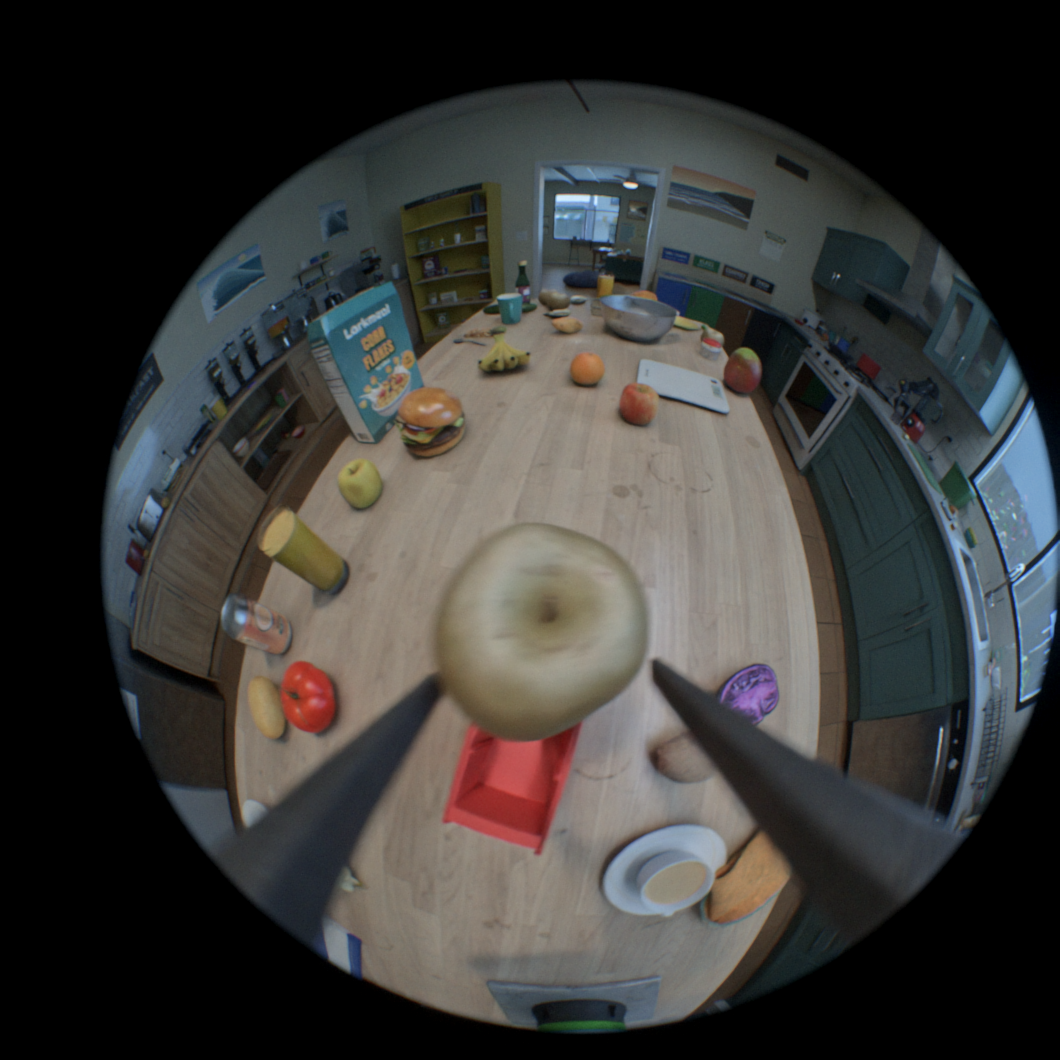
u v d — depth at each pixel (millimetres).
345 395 355
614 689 87
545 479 440
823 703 1082
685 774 225
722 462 489
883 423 905
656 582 373
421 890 154
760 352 2098
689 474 466
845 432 1290
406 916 116
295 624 302
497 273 1946
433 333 2486
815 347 1368
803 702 299
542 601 98
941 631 532
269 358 1083
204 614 727
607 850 216
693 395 562
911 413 802
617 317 634
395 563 363
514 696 73
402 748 61
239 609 192
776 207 777
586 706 83
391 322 355
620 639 81
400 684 291
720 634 344
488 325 764
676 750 243
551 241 5244
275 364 938
